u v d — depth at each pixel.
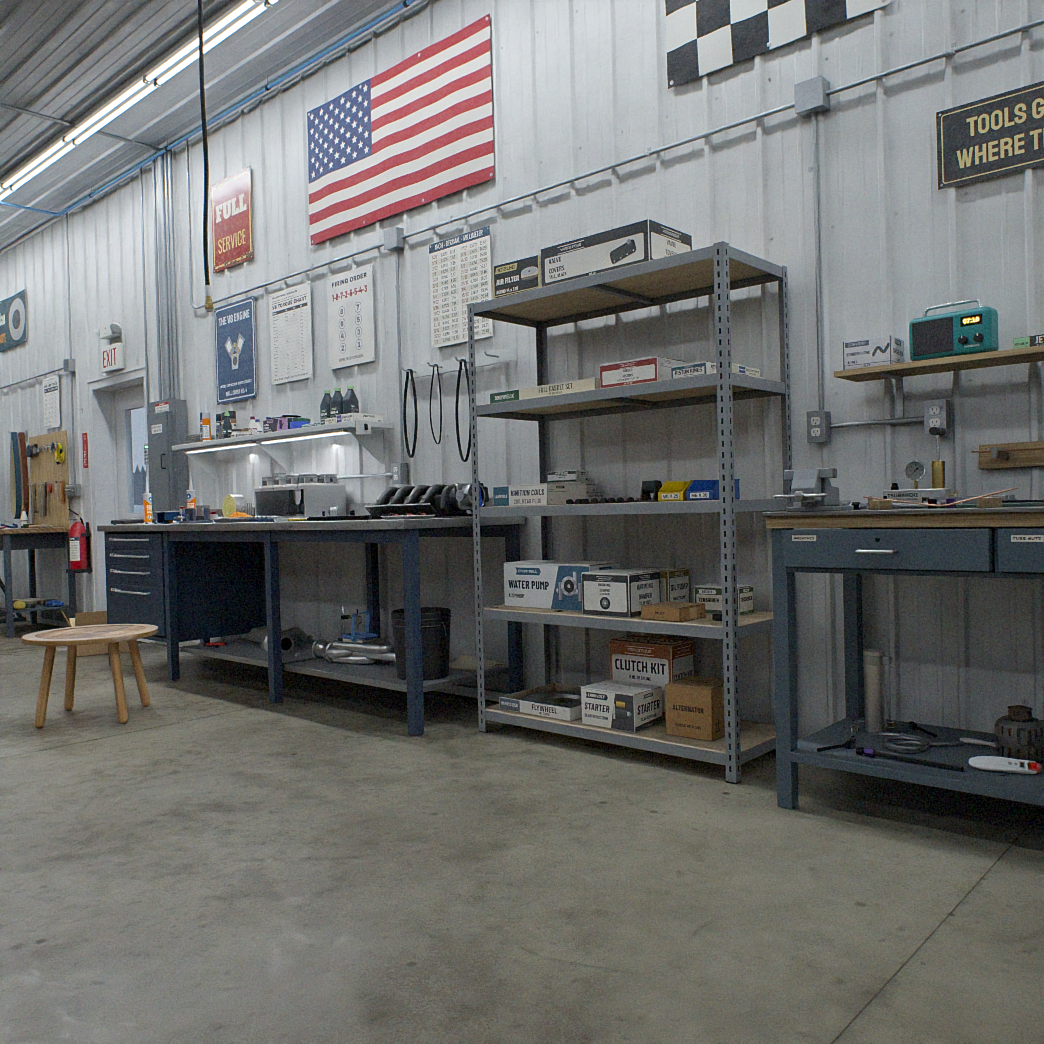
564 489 3.706
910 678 3.130
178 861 2.487
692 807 2.822
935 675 3.073
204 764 3.462
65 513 7.909
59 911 2.184
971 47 2.909
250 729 4.014
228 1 4.706
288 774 3.301
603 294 3.676
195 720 4.220
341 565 5.307
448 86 4.525
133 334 7.035
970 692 2.999
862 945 1.913
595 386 3.441
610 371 3.376
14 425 8.817
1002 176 2.886
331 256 5.280
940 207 3.018
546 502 3.627
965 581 2.991
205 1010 1.729
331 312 5.268
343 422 4.787
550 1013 1.689
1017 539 2.295
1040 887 2.168
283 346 5.610
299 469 5.566
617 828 2.656
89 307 7.569
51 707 4.595
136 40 5.064
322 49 5.190
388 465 4.990
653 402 3.759
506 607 3.853
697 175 3.638
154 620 5.336
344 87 5.164
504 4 4.316
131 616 5.540
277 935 2.033
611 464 3.969
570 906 2.143
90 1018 1.709
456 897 2.211
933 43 3.017
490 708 3.859
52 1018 1.711
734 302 3.544
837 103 3.240
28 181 7.068
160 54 5.226
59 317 8.001
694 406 3.679
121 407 7.608
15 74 5.366
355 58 5.089
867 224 3.185
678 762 3.321
